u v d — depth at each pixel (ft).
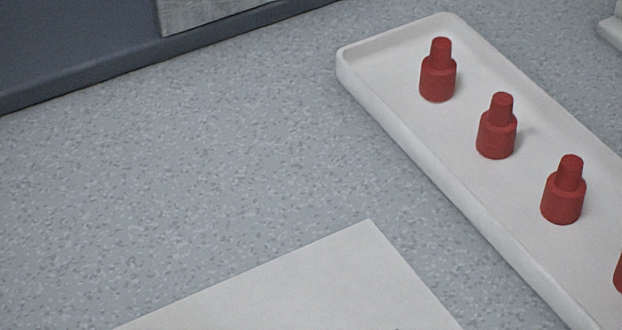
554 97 1.588
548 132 1.511
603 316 1.270
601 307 1.280
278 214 1.412
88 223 1.400
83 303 1.302
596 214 1.393
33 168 1.477
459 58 1.636
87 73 1.584
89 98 1.587
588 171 1.452
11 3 1.689
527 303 1.301
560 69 1.636
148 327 1.274
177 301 1.303
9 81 1.546
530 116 1.536
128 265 1.347
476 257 1.356
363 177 1.463
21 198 1.434
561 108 1.490
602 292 1.297
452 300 1.305
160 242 1.375
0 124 1.545
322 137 1.523
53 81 1.561
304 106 1.573
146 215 1.411
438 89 1.536
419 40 1.662
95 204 1.426
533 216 1.391
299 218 1.406
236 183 1.455
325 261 1.350
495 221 1.332
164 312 1.290
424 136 1.505
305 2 1.725
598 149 1.441
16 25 1.646
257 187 1.449
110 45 1.608
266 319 1.282
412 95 1.571
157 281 1.327
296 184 1.453
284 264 1.346
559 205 1.350
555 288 1.256
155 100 1.584
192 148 1.507
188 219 1.405
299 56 1.661
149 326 1.275
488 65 1.609
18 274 1.336
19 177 1.464
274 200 1.431
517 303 1.301
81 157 1.493
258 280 1.327
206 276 1.333
